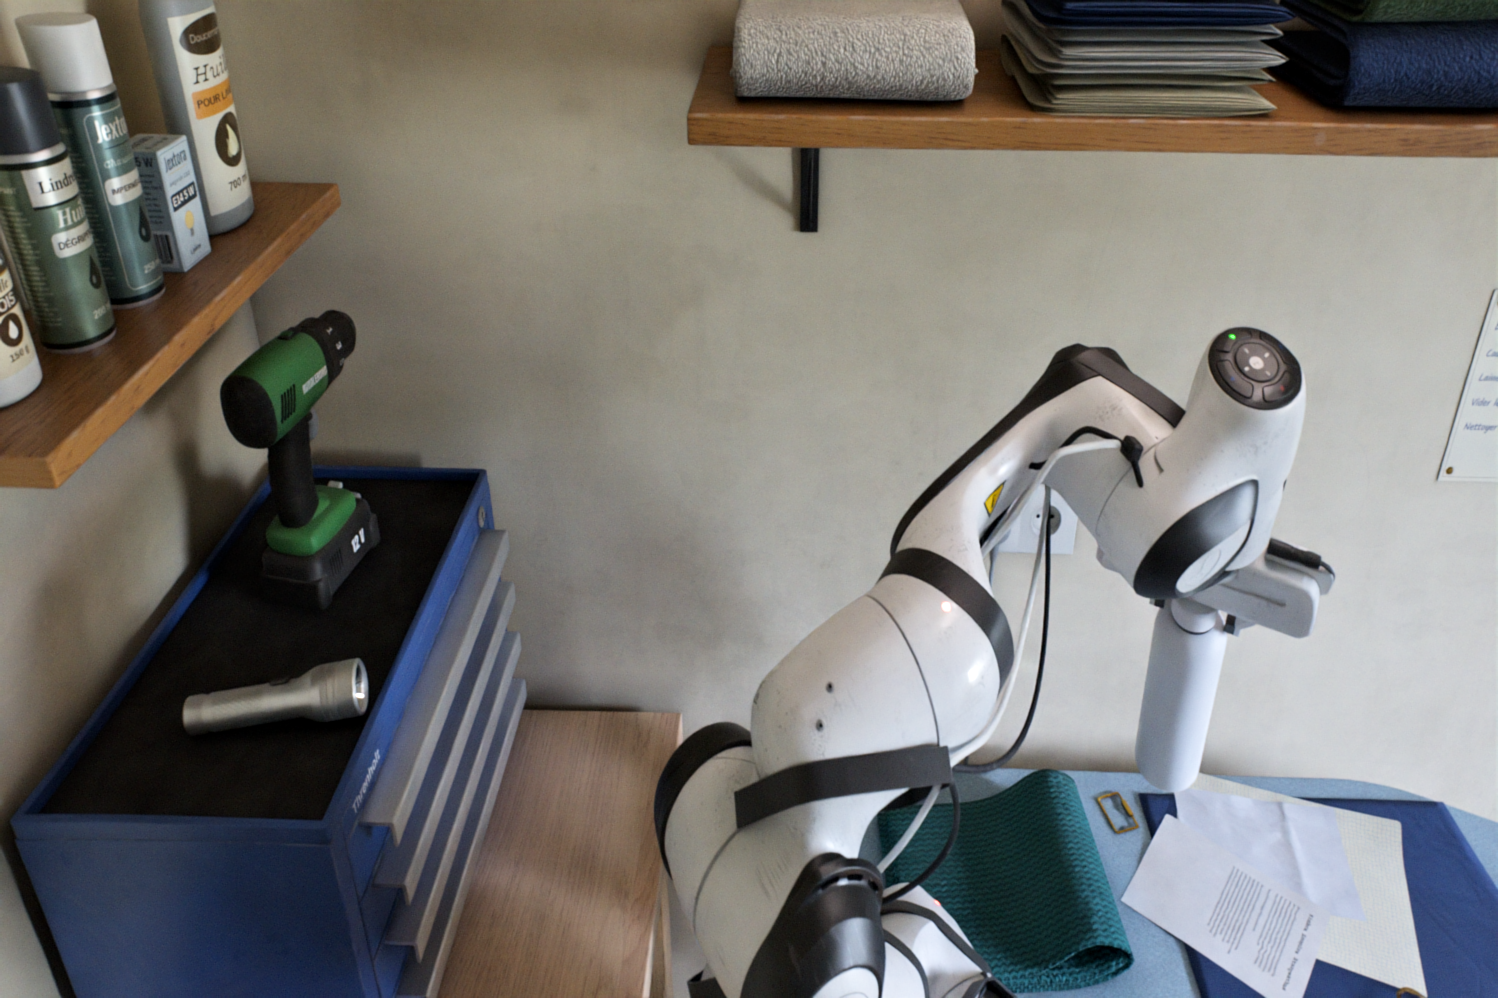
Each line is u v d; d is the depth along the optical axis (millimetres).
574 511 1397
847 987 641
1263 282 1245
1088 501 813
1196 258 1236
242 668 1047
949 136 945
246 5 1147
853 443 1345
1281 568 905
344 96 1184
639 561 1427
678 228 1236
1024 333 1279
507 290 1273
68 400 794
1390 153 941
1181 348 1282
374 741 978
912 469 1359
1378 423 1316
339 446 1366
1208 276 1244
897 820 1326
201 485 1188
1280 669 1473
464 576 1221
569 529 1409
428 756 1030
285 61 1170
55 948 973
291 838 887
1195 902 1253
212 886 913
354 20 1151
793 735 660
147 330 888
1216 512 765
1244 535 798
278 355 1044
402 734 1028
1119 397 813
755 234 1236
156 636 1067
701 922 696
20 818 889
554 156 1205
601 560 1428
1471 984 1178
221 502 1230
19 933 932
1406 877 1285
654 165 1206
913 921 937
